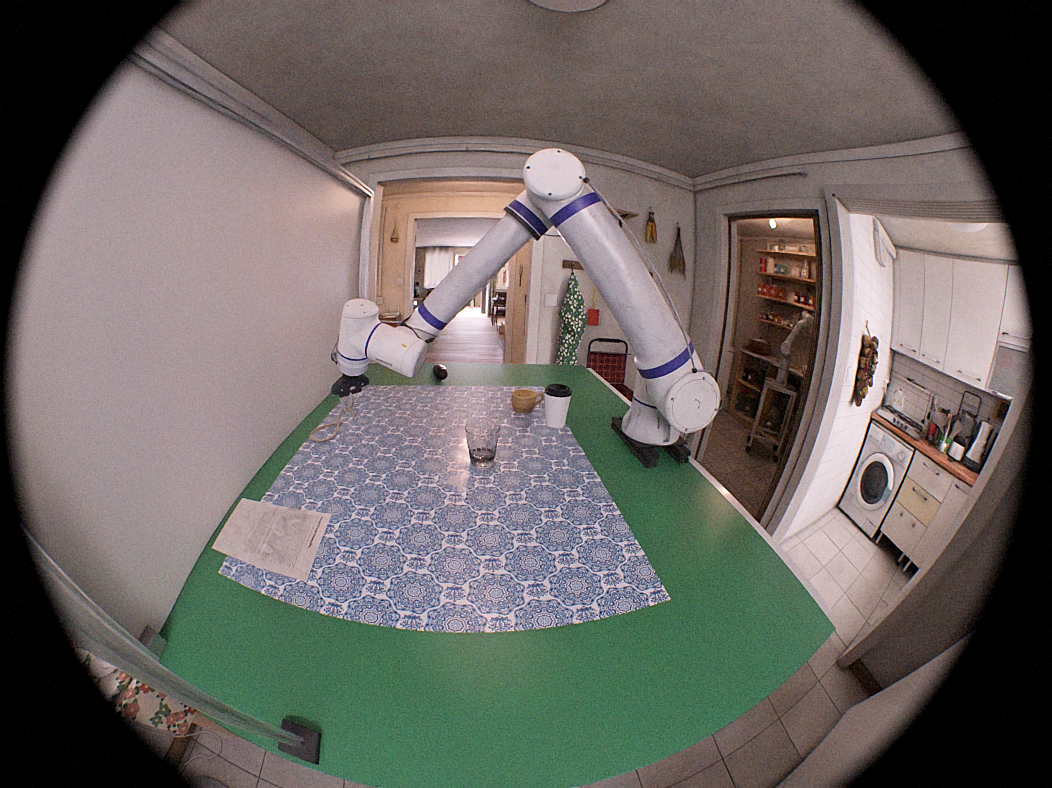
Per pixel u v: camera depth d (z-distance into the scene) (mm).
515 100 1235
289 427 908
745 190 1470
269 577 378
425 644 356
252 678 151
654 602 442
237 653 177
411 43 574
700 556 537
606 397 1446
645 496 758
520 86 1068
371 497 690
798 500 1233
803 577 379
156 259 208
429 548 566
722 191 1725
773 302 3045
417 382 1501
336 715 171
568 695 279
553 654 357
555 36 589
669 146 1527
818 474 1237
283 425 865
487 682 302
